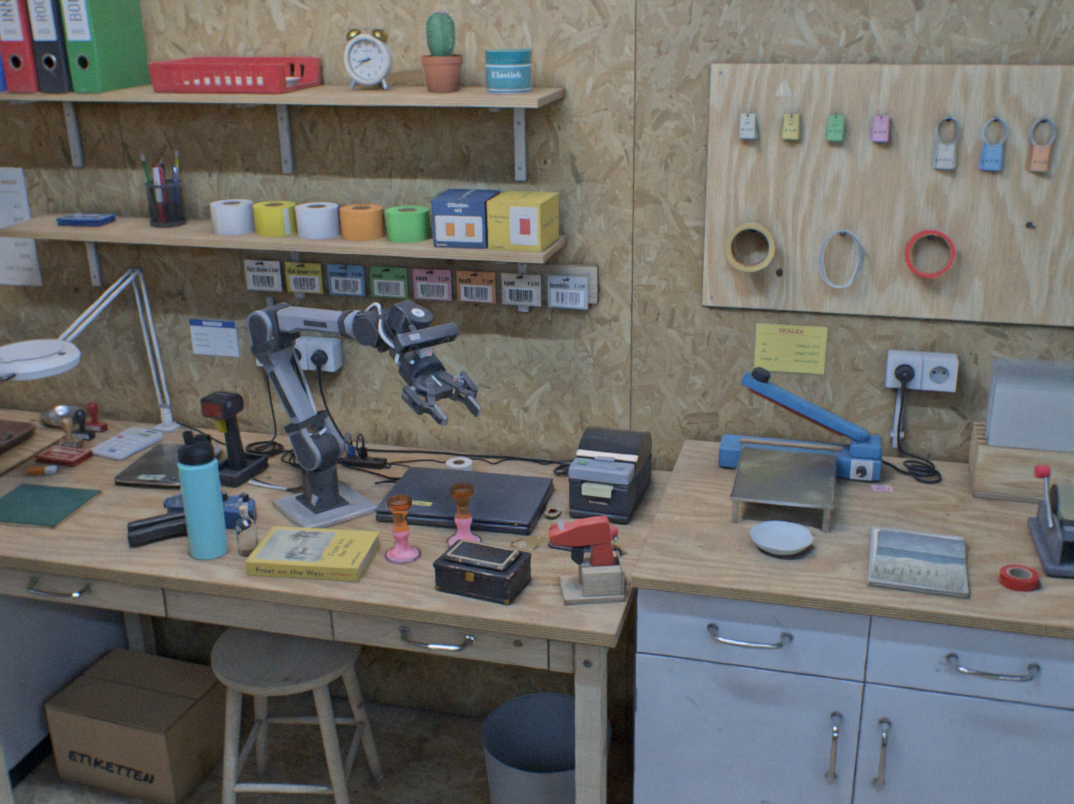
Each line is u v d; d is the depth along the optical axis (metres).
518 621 2.008
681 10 2.266
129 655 2.933
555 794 2.354
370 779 2.802
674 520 2.188
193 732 2.749
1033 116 2.160
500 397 2.671
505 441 2.709
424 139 2.497
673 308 2.487
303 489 2.456
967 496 2.268
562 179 2.449
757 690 2.030
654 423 2.594
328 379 2.774
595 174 2.427
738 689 2.039
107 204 2.760
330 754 2.464
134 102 2.646
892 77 2.199
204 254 2.740
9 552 2.275
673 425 2.584
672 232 2.429
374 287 2.629
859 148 2.261
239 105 2.379
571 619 2.010
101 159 2.721
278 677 2.396
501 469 2.621
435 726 2.996
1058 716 1.899
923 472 2.379
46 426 2.913
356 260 2.629
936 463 2.421
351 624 2.149
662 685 2.077
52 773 2.840
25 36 2.408
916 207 2.272
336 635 2.168
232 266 2.732
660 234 2.437
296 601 2.118
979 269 2.283
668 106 2.338
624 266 2.482
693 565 2.022
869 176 2.274
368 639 2.152
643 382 2.566
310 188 2.608
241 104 2.377
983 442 2.246
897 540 2.071
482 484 2.472
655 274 2.471
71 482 2.587
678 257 2.444
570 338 2.574
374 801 2.727
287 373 2.365
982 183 2.225
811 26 2.215
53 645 2.882
